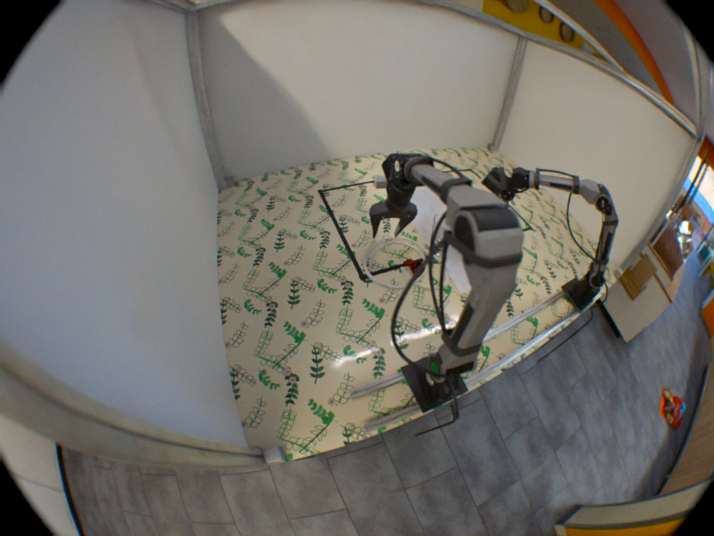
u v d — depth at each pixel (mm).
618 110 618
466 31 839
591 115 780
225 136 933
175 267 447
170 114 468
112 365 178
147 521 606
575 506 746
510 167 1366
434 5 706
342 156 1248
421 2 688
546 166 1195
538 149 1201
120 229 254
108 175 221
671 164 455
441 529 843
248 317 706
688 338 1401
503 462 1068
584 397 1255
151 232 359
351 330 704
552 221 1073
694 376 1047
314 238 902
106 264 212
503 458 1083
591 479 853
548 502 838
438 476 1051
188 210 595
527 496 900
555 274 862
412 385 591
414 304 762
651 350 1404
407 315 739
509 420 1227
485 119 1323
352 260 850
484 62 1004
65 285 130
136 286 280
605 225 542
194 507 794
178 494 818
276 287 774
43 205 97
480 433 1193
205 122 819
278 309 729
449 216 365
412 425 1237
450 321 731
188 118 638
